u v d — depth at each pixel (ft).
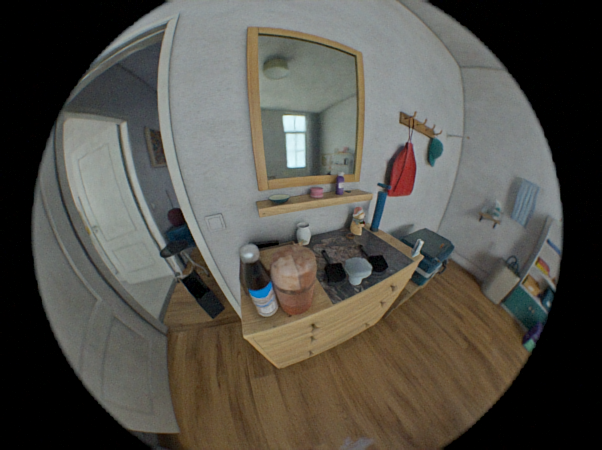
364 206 2.886
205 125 1.310
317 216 2.565
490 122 1.737
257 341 1.265
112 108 1.244
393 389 1.706
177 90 0.934
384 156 2.440
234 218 2.031
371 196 2.272
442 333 2.481
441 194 4.289
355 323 2.233
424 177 3.286
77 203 1.886
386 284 1.758
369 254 1.960
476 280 3.586
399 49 1.209
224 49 0.839
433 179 3.548
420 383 1.579
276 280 1.038
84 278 0.847
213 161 1.560
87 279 0.918
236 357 2.690
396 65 1.446
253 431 1.128
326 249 2.262
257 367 2.518
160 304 3.731
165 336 2.764
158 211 4.412
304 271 0.986
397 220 3.673
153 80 2.307
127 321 1.599
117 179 2.660
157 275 4.779
